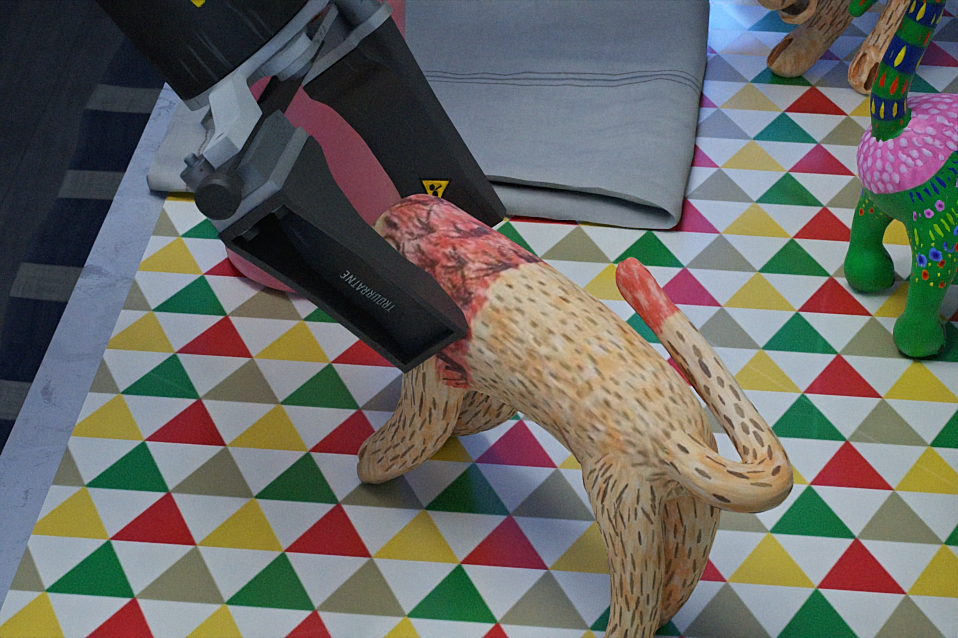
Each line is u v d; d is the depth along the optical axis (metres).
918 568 0.787
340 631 0.752
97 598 0.763
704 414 0.701
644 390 0.694
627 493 0.693
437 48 1.108
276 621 0.756
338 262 0.726
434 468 0.830
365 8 0.789
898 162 0.869
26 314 2.428
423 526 0.801
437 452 0.839
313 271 0.726
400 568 0.781
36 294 2.461
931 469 0.837
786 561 0.789
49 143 2.762
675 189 0.982
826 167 1.031
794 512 0.813
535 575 0.779
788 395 0.875
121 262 0.949
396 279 0.717
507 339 0.725
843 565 0.788
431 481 0.823
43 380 0.874
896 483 0.829
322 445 0.841
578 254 0.961
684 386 0.701
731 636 0.755
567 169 0.987
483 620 0.759
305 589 0.770
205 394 0.867
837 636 0.756
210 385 0.872
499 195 0.982
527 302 0.726
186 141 1.029
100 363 0.883
